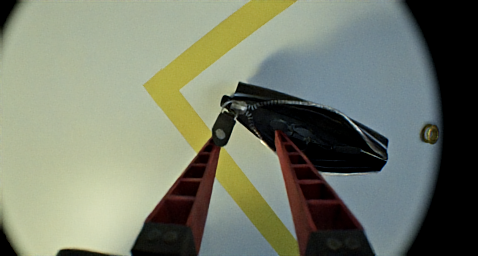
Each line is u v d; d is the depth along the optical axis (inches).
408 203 8.52
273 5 7.94
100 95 9.13
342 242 2.29
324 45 7.99
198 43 8.42
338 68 8.06
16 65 9.35
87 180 9.80
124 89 8.99
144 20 8.49
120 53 8.78
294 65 8.21
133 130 9.21
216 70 8.52
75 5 8.65
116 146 9.40
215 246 9.66
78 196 10.00
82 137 9.50
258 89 6.27
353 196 8.73
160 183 9.45
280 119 8.36
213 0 8.13
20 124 9.78
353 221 2.56
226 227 9.47
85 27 8.75
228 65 8.45
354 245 2.19
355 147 6.85
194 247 2.92
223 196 9.26
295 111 6.37
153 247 2.52
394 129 8.15
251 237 9.43
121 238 10.10
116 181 9.65
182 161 9.21
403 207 8.57
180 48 8.53
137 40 8.64
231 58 8.40
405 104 7.96
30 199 10.40
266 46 8.21
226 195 9.24
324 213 3.05
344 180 8.67
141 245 2.56
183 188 3.98
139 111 9.06
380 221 8.77
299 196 3.18
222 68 8.49
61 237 10.54
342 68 8.04
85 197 9.96
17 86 9.50
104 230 10.14
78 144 9.58
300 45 8.08
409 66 7.71
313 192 3.56
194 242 2.93
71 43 8.91
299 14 7.91
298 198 3.19
